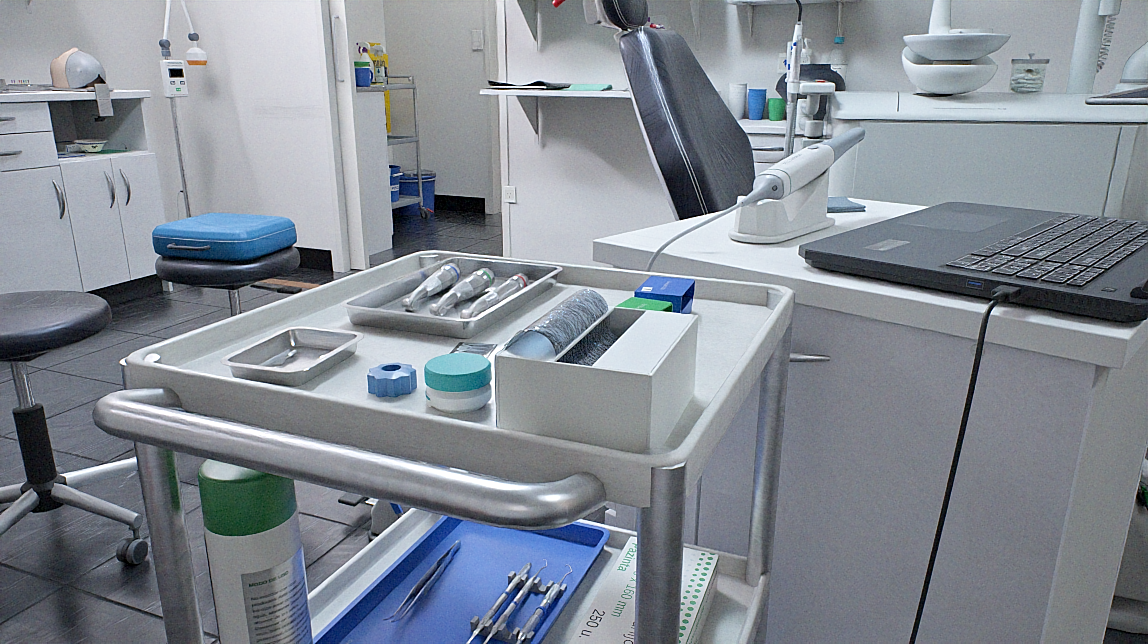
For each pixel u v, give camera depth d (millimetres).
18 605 1572
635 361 447
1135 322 635
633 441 441
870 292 722
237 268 2048
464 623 764
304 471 419
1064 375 643
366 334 665
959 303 685
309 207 4058
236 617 603
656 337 486
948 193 2066
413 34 5577
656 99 1616
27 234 3093
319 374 576
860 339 751
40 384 2648
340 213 4001
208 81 4089
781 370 749
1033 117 1974
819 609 847
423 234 5016
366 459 410
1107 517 883
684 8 3092
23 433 1709
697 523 913
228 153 4167
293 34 3815
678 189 1581
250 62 3956
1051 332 631
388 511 1748
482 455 454
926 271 713
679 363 489
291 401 501
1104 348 610
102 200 3355
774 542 867
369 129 4325
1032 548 689
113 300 3522
